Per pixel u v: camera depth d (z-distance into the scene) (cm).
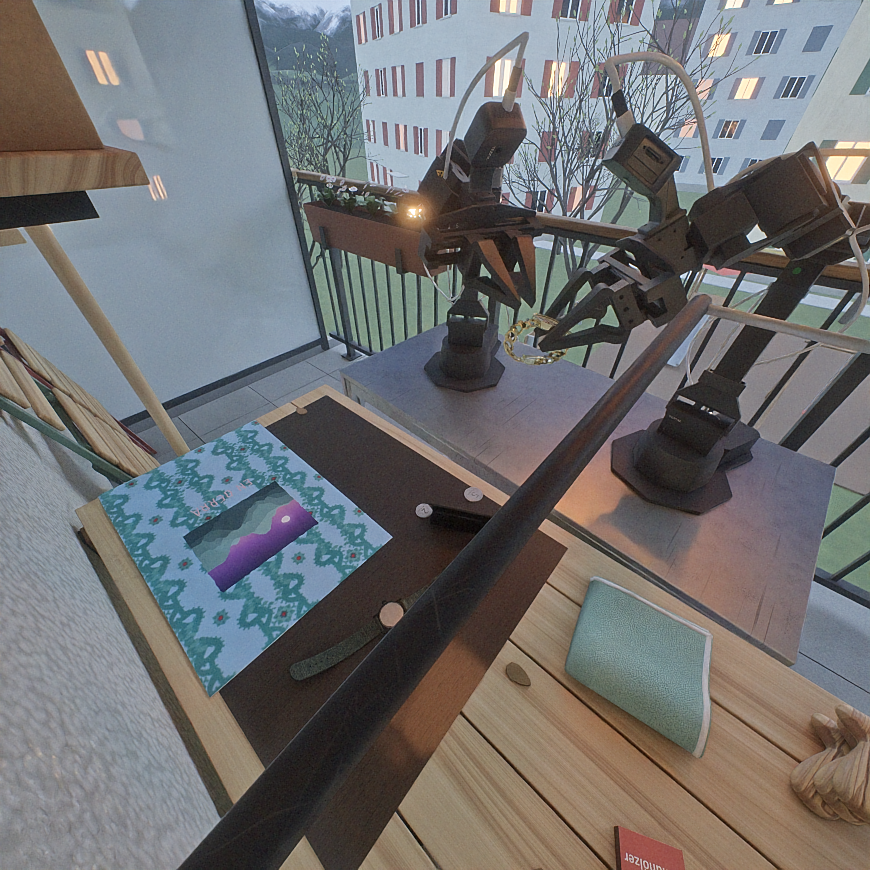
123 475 88.7
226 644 45.5
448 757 38.1
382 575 52.4
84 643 35.0
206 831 31.5
